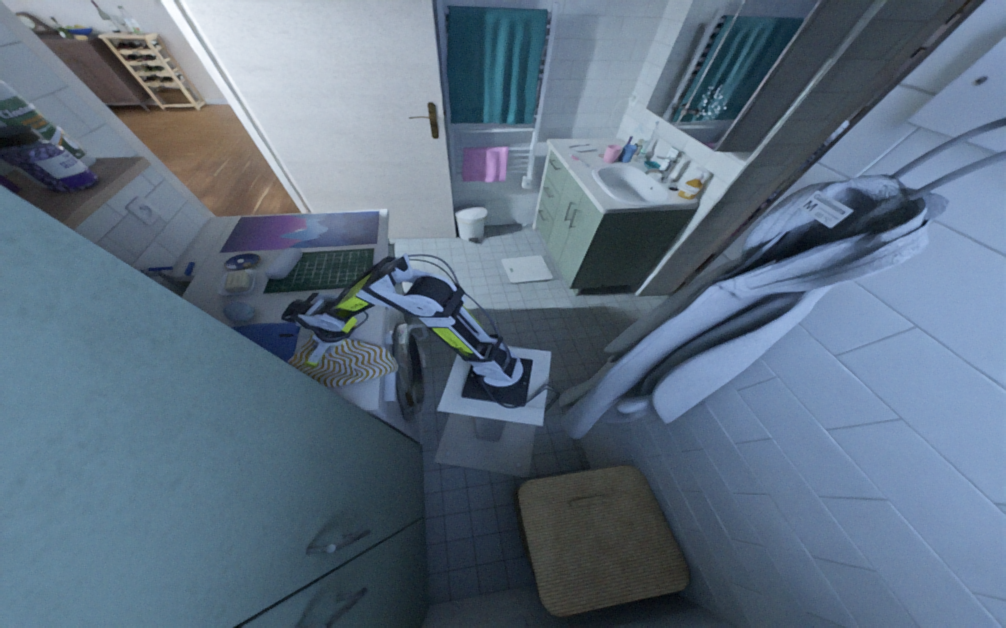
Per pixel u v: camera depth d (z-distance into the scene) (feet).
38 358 0.569
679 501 2.654
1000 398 0.976
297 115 5.416
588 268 6.132
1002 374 0.966
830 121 3.742
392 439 2.956
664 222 5.235
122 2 11.526
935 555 1.172
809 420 1.537
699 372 1.641
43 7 11.366
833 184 1.007
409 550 2.956
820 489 1.535
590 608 2.416
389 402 3.077
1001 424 0.982
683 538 2.677
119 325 0.714
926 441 1.154
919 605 1.238
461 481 4.464
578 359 5.914
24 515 0.522
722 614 2.346
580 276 6.348
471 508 4.249
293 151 5.980
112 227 2.790
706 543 2.402
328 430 1.671
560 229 6.720
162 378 0.797
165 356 0.814
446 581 3.742
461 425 4.962
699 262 6.165
